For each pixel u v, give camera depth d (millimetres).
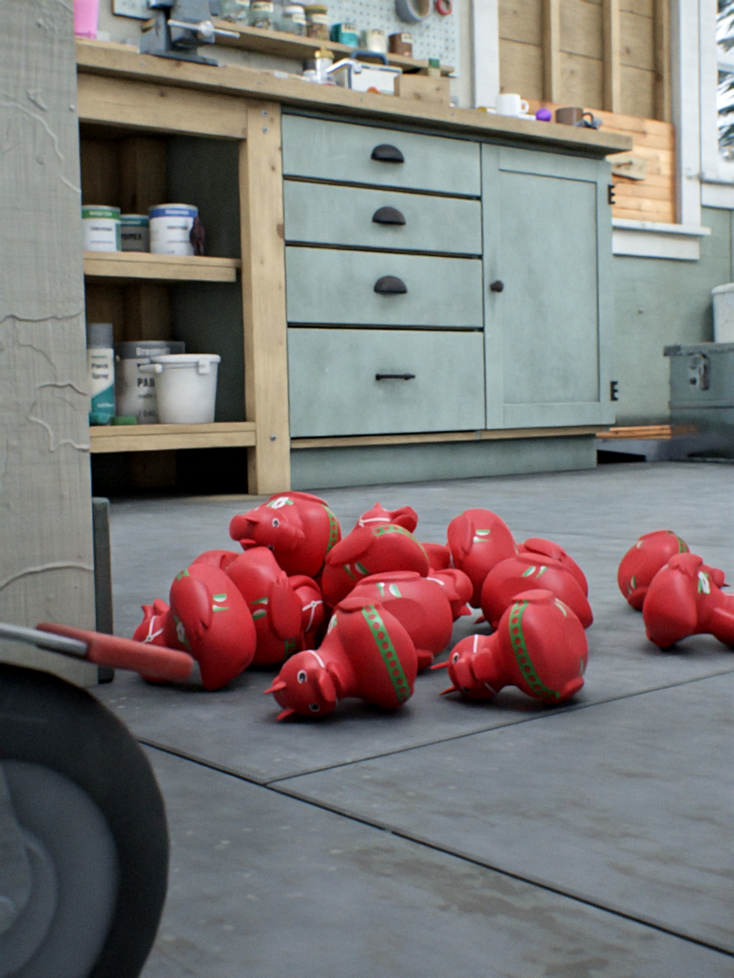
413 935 478
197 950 469
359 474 3181
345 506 2537
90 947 365
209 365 2928
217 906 511
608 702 839
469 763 705
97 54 2585
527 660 808
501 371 3374
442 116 3156
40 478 899
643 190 4629
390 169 3125
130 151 3260
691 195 4765
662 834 583
